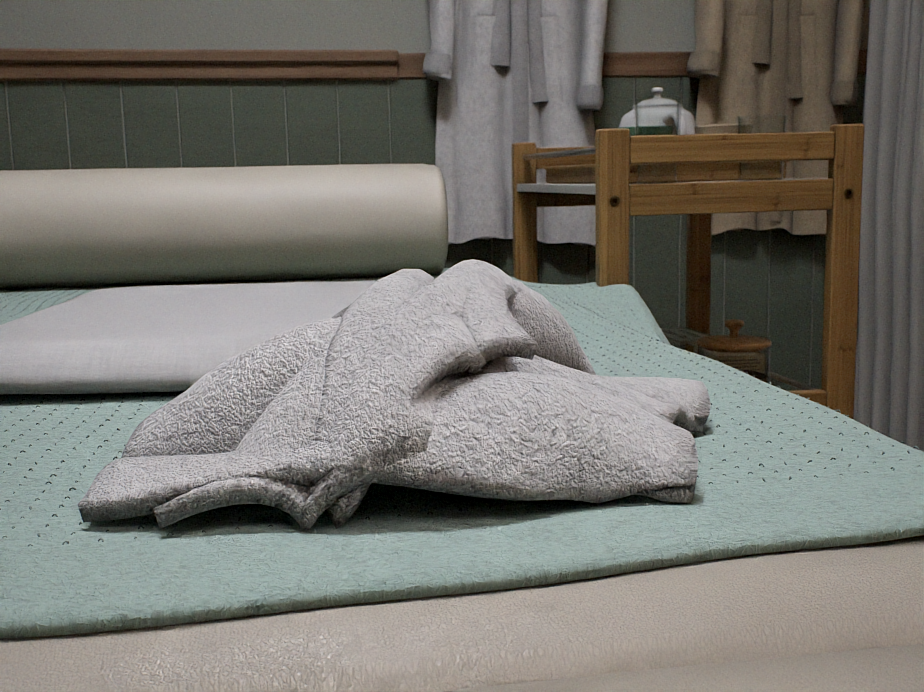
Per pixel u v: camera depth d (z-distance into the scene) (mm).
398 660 307
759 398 603
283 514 414
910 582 350
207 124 1843
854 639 328
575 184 1353
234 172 1338
